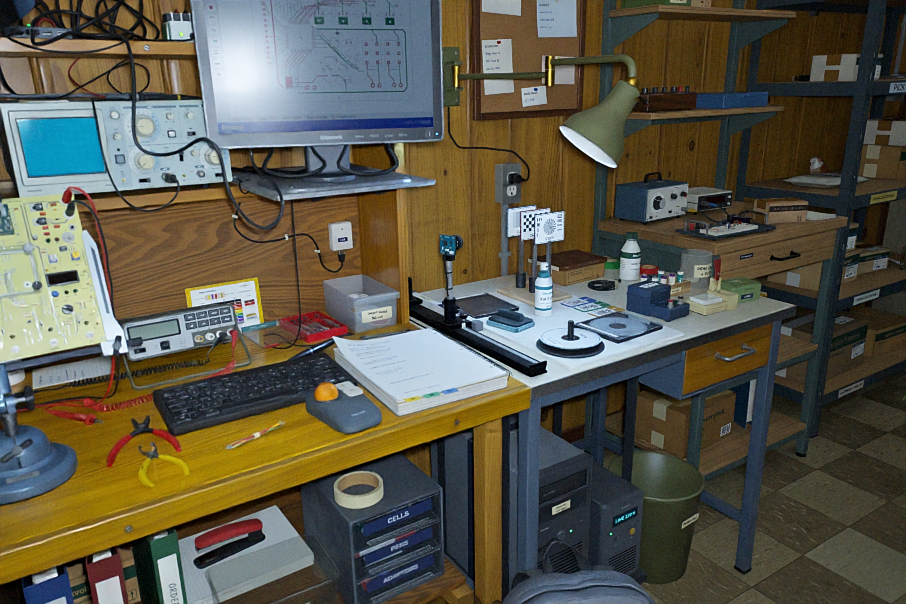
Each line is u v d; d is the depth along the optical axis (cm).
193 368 132.1
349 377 122.6
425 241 197.2
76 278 99.7
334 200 158.2
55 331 97.6
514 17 194.5
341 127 116.4
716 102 218.2
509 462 144.7
